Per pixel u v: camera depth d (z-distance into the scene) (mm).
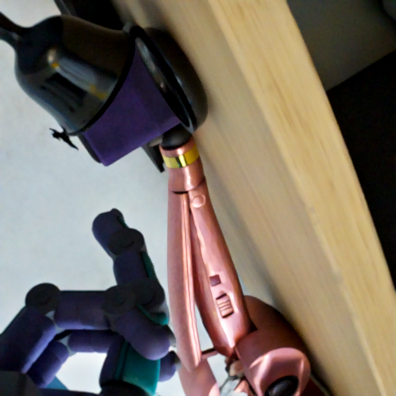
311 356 480
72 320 159
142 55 283
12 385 111
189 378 456
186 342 435
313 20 593
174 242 397
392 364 266
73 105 235
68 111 238
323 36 604
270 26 180
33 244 620
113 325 161
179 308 420
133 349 154
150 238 664
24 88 236
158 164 423
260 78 186
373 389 288
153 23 275
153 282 170
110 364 152
